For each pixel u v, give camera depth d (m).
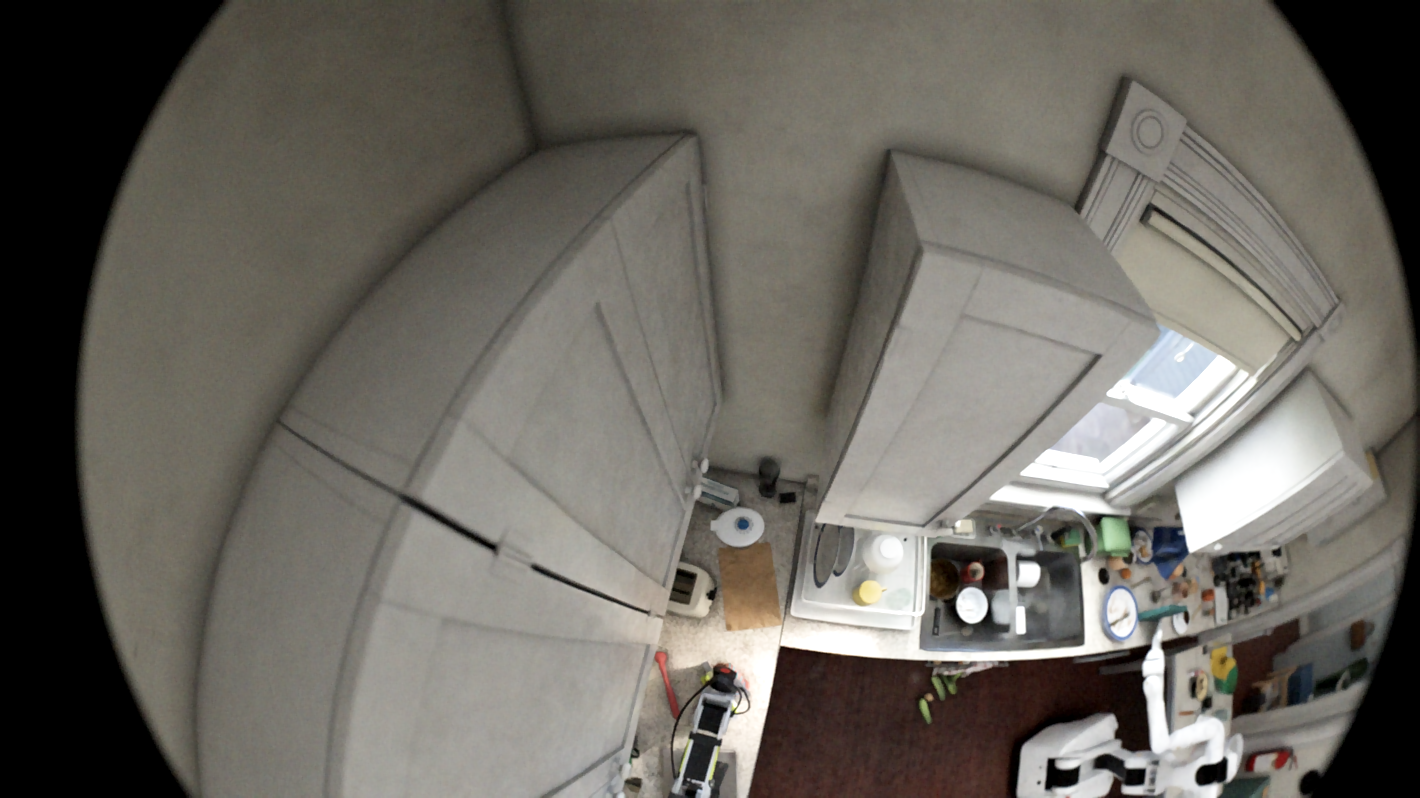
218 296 0.109
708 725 0.700
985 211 0.356
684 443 0.761
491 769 0.216
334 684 0.102
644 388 0.512
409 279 0.307
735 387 1.055
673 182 0.459
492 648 0.247
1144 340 0.278
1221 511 0.629
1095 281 0.294
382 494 0.171
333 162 0.195
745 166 0.540
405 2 0.150
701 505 1.441
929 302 0.339
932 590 1.408
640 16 0.337
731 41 0.368
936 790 1.372
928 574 1.267
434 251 0.336
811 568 1.301
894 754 1.535
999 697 1.639
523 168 0.467
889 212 0.451
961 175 0.421
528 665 0.299
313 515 0.158
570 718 0.380
